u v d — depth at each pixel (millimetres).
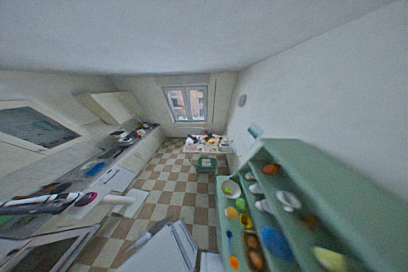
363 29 308
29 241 773
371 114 289
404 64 242
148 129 2518
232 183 1121
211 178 1918
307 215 390
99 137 1691
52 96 1174
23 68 852
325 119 401
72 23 295
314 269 297
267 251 496
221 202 963
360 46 313
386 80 266
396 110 250
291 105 566
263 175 604
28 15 258
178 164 2287
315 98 440
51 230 891
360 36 313
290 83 576
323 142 406
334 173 304
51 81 1164
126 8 247
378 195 243
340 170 313
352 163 324
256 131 951
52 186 1095
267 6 257
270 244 478
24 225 802
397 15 252
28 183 1026
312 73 455
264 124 829
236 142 1603
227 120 2371
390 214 208
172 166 2237
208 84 1841
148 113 2556
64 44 430
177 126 2917
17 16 260
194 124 2795
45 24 295
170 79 1805
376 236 180
